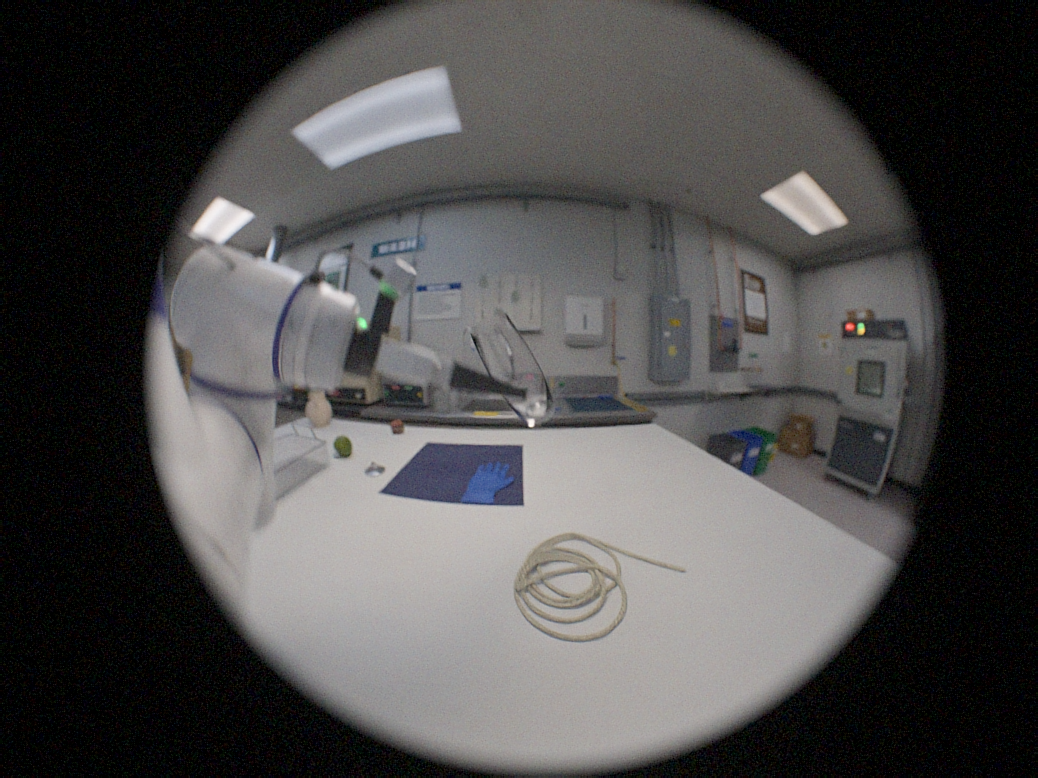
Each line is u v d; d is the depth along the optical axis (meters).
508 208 1.693
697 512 0.394
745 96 0.361
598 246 1.785
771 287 1.974
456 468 0.626
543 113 0.870
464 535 0.361
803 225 1.187
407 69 0.371
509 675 0.113
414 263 1.660
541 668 0.125
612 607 0.212
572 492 0.530
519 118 0.908
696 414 2.004
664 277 1.853
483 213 1.681
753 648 0.075
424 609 0.186
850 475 0.853
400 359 0.163
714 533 0.317
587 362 1.868
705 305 1.911
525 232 1.728
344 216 1.409
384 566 0.241
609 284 1.823
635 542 0.342
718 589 0.193
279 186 0.696
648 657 0.123
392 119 0.687
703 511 0.392
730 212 1.559
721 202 1.461
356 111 0.502
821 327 1.684
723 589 0.189
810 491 1.141
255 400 0.092
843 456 0.991
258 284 0.081
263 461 0.087
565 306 1.703
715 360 1.964
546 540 0.356
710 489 0.469
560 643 0.161
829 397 1.572
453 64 0.428
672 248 1.800
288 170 0.618
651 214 1.740
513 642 0.160
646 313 1.870
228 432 0.051
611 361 1.860
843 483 0.967
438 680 0.089
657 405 1.934
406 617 0.164
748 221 1.585
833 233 0.990
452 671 0.105
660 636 0.149
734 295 1.931
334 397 1.198
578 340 1.750
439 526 0.374
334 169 0.887
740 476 0.493
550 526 0.405
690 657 0.104
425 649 0.126
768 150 0.650
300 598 0.106
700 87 0.448
